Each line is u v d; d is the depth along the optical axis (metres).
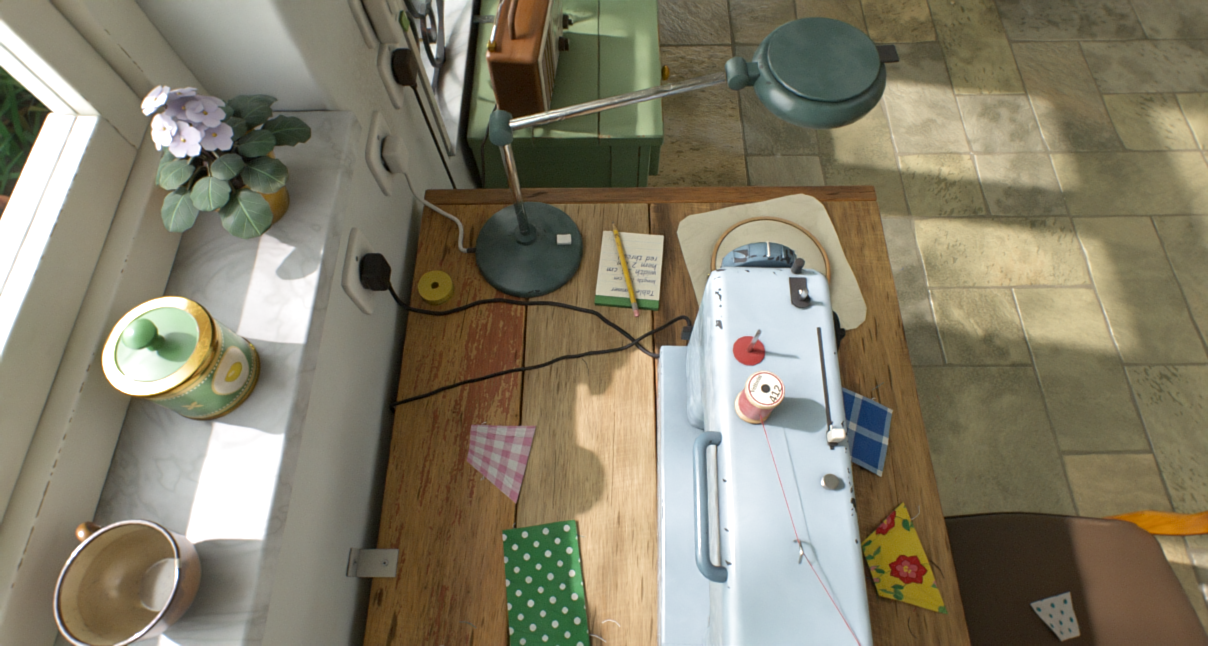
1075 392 1.596
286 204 0.633
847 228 0.912
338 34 0.698
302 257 0.616
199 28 0.595
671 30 2.127
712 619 0.499
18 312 0.476
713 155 1.914
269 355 0.574
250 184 0.552
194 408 0.523
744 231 0.899
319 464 0.646
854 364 0.828
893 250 1.771
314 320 0.595
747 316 0.537
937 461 1.531
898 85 2.014
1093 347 1.644
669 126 1.962
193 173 0.553
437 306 0.872
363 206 0.766
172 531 0.465
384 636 0.706
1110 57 2.047
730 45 2.098
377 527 0.805
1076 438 1.548
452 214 0.933
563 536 0.742
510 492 0.764
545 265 0.869
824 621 0.441
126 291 0.553
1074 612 0.969
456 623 0.710
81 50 0.534
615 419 0.803
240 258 0.616
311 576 0.627
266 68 0.640
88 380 0.512
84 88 0.536
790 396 0.507
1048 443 1.545
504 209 0.914
